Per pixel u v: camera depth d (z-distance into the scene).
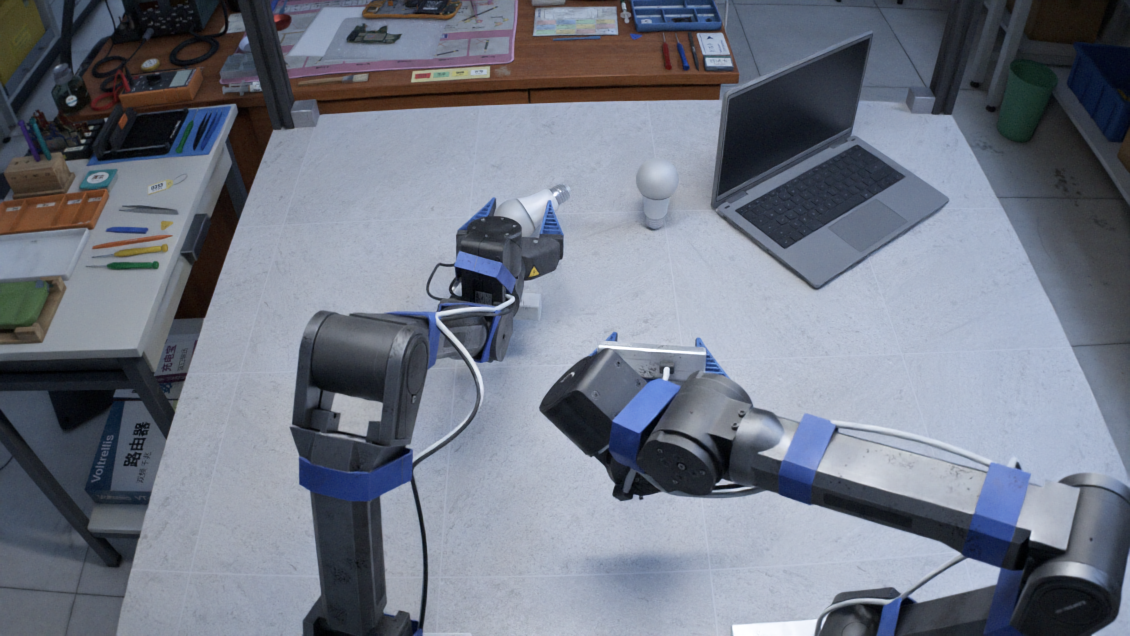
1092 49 2.555
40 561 1.752
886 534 0.945
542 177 1.373
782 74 1.202
